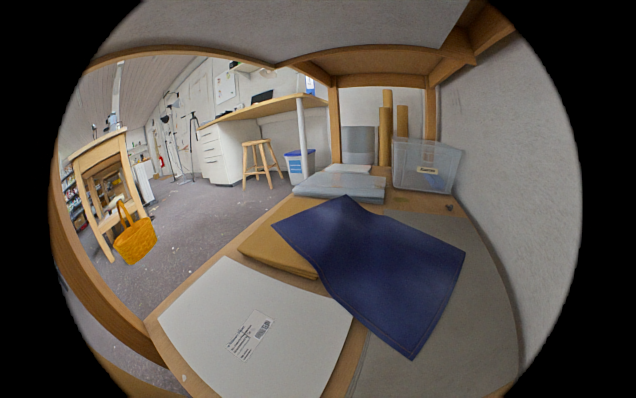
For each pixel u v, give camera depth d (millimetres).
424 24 123
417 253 293
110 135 391
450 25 86
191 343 141
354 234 382
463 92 371
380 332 169
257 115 1476
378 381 105
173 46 116
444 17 73
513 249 167
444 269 239
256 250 318
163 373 134
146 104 2322
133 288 391
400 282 240
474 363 64
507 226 206
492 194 288
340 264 295
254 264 324
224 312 208
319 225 383
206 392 76
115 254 565
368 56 517
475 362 65
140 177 1218
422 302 194
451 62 290
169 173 3872
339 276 274
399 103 1175
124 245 479
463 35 124
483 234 319
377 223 418
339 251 318
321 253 296
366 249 339
